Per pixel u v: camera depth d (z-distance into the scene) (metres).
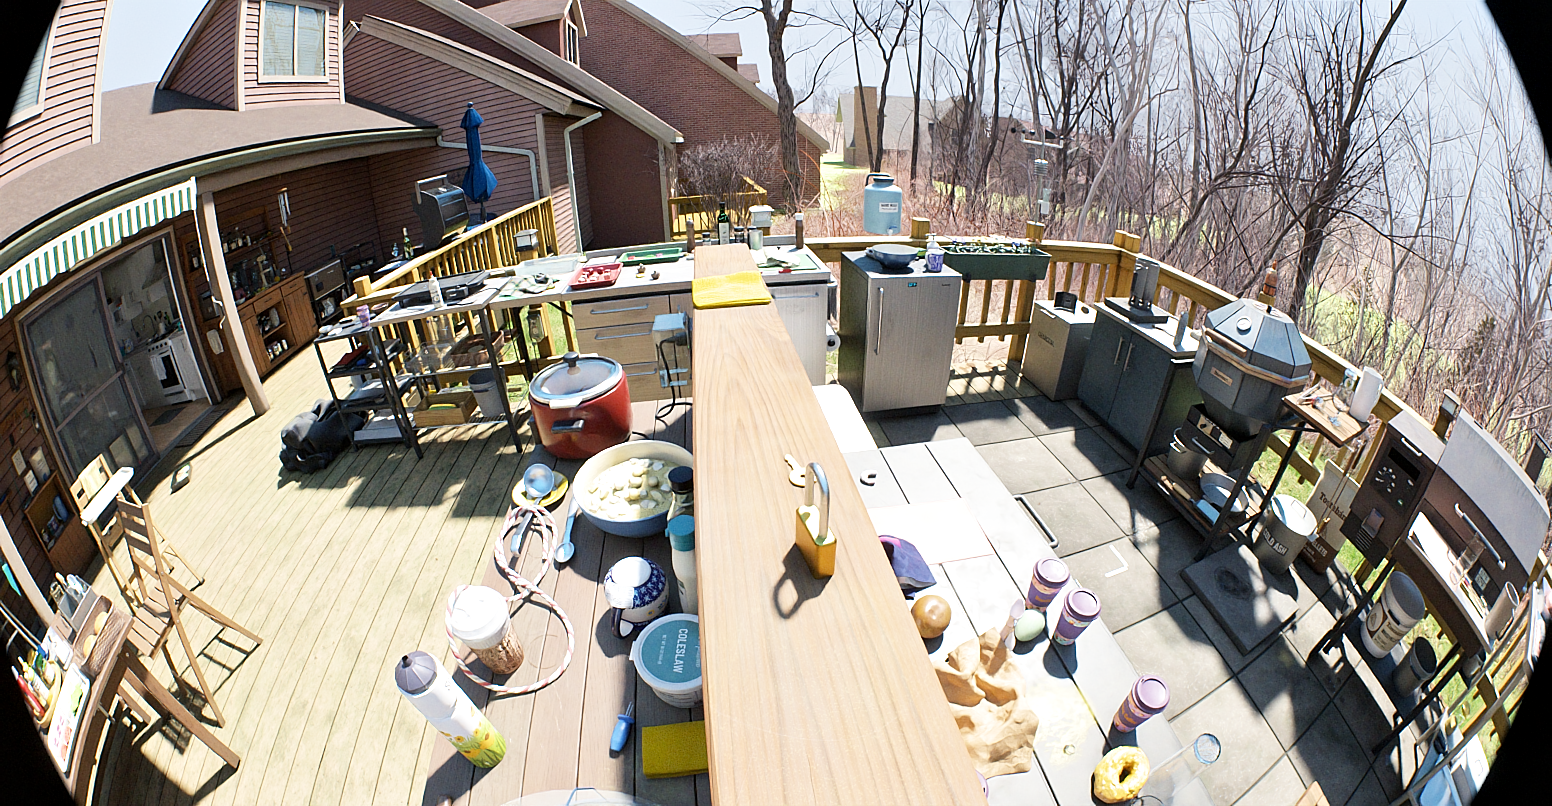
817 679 0.244
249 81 2.748
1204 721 1.003
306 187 4.627
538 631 0.674
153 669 0.724
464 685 0.567
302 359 4.090
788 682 0.243
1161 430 2.201
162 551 1.061
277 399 3.231
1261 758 0.773
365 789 0.865
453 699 0.414
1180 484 1.875
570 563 0.808
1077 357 2.787
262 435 2.672
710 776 0.196
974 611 0.948
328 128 3.677
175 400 3.117
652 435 1.170
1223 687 1.083
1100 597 1.592
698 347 0.639
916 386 2.674
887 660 0.251
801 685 0.241
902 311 2.452
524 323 5.487
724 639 0.269
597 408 1.025
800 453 0.432
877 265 2.543
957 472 1.374
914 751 0.200
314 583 1.575
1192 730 0.994
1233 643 1.224
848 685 0.239
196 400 3.276
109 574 0.945
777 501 0.378
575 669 0.620
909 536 1.162
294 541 1.777
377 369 2.333
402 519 2.040
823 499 0.283
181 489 1.921
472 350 2.492
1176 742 0.570
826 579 0.308
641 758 0.507
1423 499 0.561
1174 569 1.630
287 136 2.941
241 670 1.033
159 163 1.354
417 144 5.699
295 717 0.982
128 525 0.678
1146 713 0.571
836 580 0.307
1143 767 0.525
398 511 2.090
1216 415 1.618
